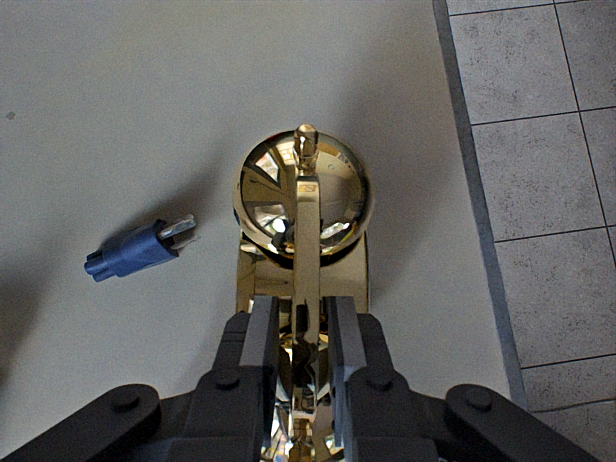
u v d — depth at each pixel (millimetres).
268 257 163
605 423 1213
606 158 1322
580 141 1327
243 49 296
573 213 1294
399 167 289
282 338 146
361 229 157
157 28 296
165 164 283
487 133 1318
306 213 117
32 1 294
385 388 94
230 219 280
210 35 297
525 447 81
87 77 289
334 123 292
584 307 1256
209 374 98
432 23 305
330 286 161
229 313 271
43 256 271
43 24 293
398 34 303
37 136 282
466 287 280
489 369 273
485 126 1320
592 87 1353
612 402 1222
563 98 1344
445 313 277
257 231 150
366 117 293
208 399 91
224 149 286
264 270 161
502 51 1357
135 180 281
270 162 149
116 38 293
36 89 286
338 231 148
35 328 265
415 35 303
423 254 282
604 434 1209
